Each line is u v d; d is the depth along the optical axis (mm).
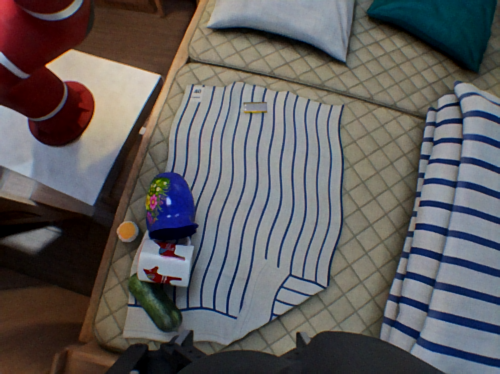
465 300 426
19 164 699
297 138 676
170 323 509
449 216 495
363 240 629
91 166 707
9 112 736
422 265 496
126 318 560
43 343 643
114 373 123
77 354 521
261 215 628
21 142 715
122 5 1617
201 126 674
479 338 409
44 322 765
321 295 597
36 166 700
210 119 679
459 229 466
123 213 681
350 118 702
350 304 594
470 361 411
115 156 716
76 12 385
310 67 738
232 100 683
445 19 698
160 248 508
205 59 741
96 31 1600
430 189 537
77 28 431
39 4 311
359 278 609
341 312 588
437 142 573
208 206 627
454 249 457
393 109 743
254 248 610
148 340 560
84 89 747
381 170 673
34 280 1140
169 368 161
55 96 626
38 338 659
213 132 668
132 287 525
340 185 652
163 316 511
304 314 586
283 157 662
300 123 686
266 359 95
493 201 473
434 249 491
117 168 743
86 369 544
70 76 772
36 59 437
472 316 418
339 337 54
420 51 774
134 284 525
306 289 581
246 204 633
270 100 698
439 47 749
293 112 692
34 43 414
